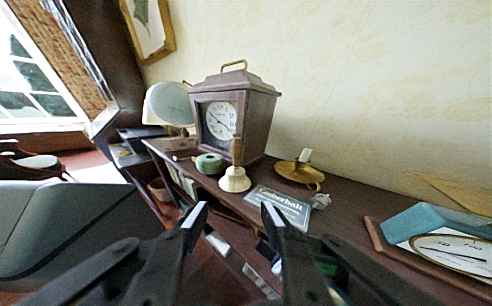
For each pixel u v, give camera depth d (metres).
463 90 0.198
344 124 0.314
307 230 0.180
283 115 0.406
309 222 0.193
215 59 0.484
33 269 0.291
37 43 1.505
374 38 0.230
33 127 1.981
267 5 0.309
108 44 0.793
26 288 0.386
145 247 0.054
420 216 0.136
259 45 0.361
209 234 0.777
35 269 0.293
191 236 0.065
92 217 0.412
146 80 1.031
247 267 0.518
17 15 1.365
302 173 0.342
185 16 0.486
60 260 0.339
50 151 1.935
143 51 0.797
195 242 0.071
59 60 1.624
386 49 0.227
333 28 0.256
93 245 0.419
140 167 0.711
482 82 0.186
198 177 0.301
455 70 0.195
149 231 0.702
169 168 0.672
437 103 0.217
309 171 0.352
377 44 0.231
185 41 0.546
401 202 0.250
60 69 1.653
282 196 0.226
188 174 0.317
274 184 0.289
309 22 0.275
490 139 0.201
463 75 0.193
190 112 0.443
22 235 0.284
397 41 0.216
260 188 0.246
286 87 0.363
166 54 0.663
